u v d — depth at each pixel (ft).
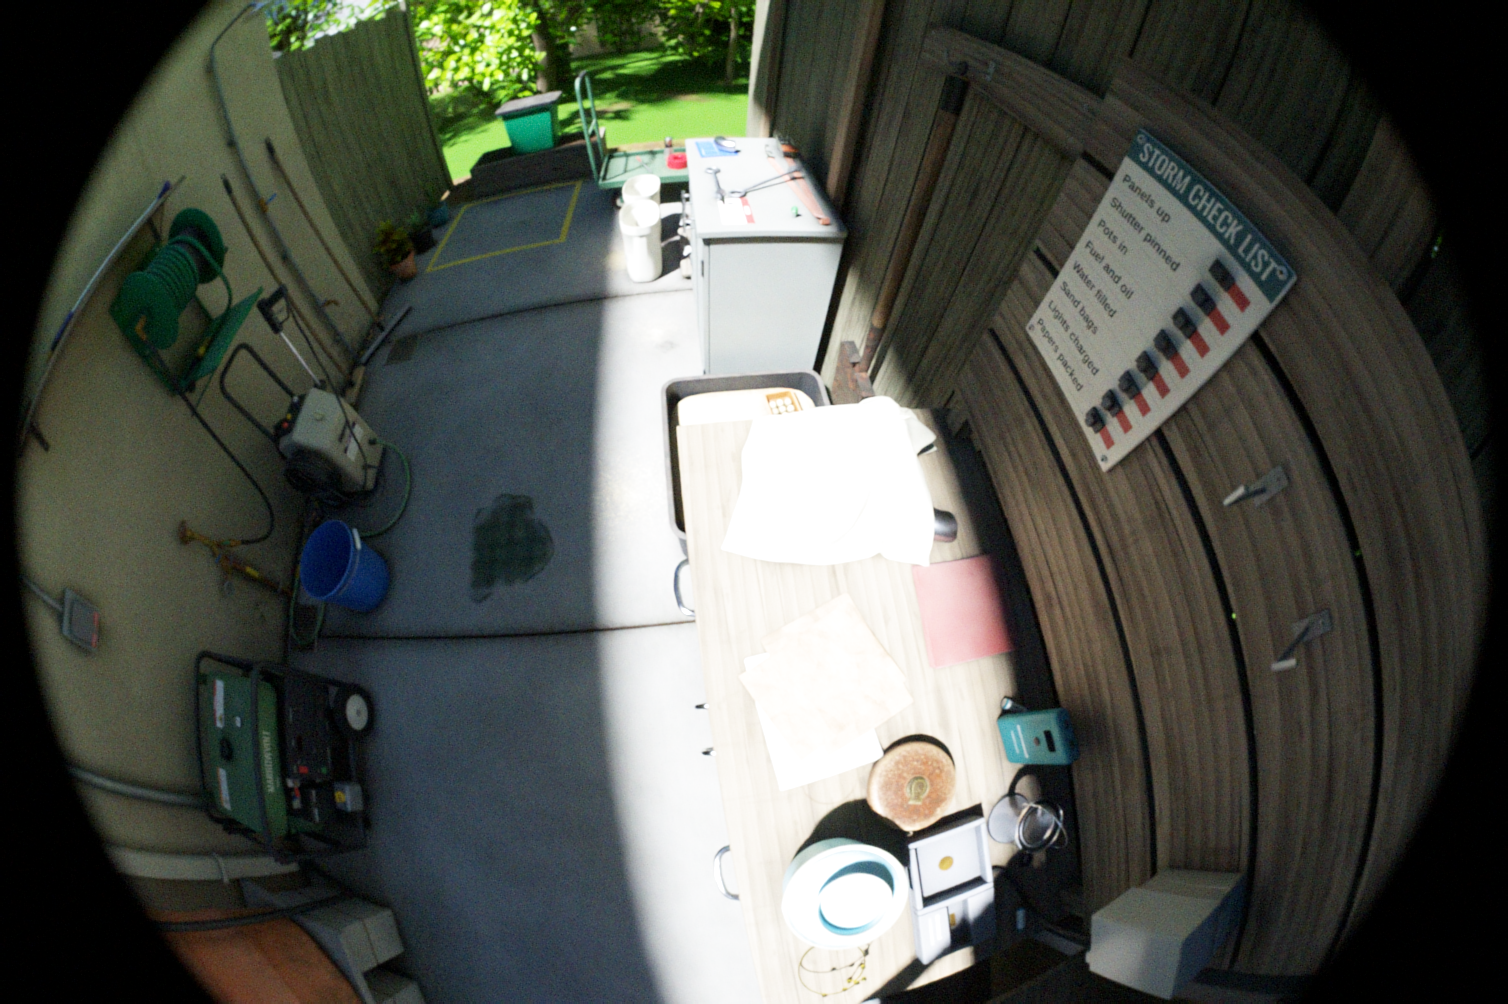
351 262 5.417
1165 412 1.013
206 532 2.638
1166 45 0.581
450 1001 2.098
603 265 7.138
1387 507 0.284
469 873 3.114
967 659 1.905
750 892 1.415
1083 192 1.111
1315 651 0.484
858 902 1.171
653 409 5.796
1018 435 1.812
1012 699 1.836
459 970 2.413
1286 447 0.609
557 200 8.276
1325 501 0.491
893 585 2.061
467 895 2.975
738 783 1.634
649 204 6.388
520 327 6.372
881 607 2.011
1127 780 1.120
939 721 1.787
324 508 4.751
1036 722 1.493
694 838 3.652
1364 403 0.334
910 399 3.583
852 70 2.793
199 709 1.919
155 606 1.614
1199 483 0.929
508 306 6.595
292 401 3.721
